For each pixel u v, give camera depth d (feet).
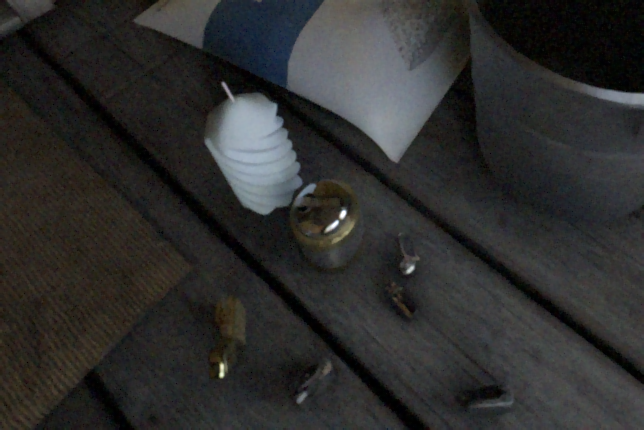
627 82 2.286
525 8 2.135
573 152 1.514
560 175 1.641
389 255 1.793
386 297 1.702
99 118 2.157
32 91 2.244
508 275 1.806
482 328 1.644
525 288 1.777
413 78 2.135
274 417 1.485
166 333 1.625
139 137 2.096
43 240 1.767
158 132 2.113
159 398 1.513
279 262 1.773
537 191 1.783
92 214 1.829
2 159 1.962
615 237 1.843
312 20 2.184
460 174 2.000
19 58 2.367
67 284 1.668
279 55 2.176
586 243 1.827
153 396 1.516
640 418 1.493
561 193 1.722
